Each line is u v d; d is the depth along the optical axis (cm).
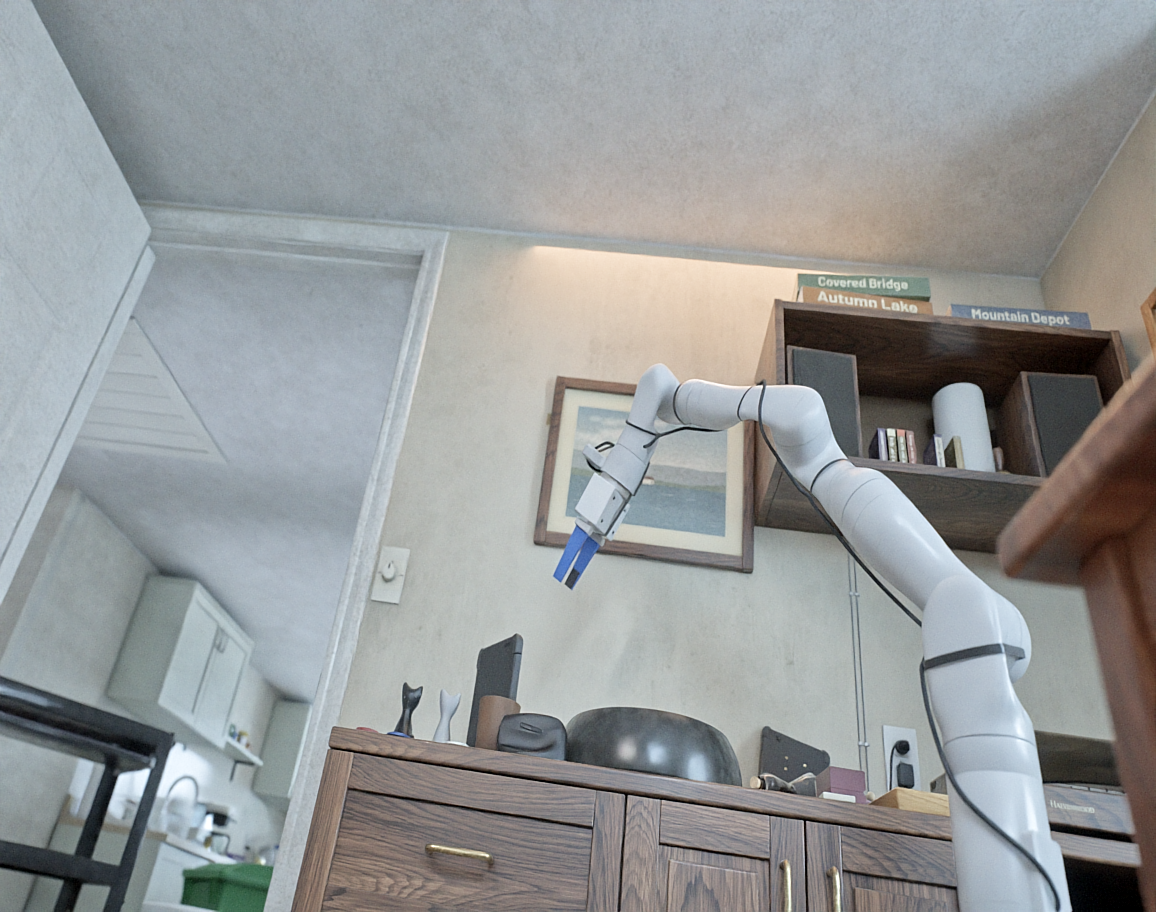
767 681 167.3
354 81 196.8
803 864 109.3
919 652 169.0
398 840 112.8
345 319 269.2
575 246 225.0
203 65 199.2
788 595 175.8
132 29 194.0
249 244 231.7
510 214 223.4
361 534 184.5
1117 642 40.7
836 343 185.3
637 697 166.6
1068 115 178.0
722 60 179.4
